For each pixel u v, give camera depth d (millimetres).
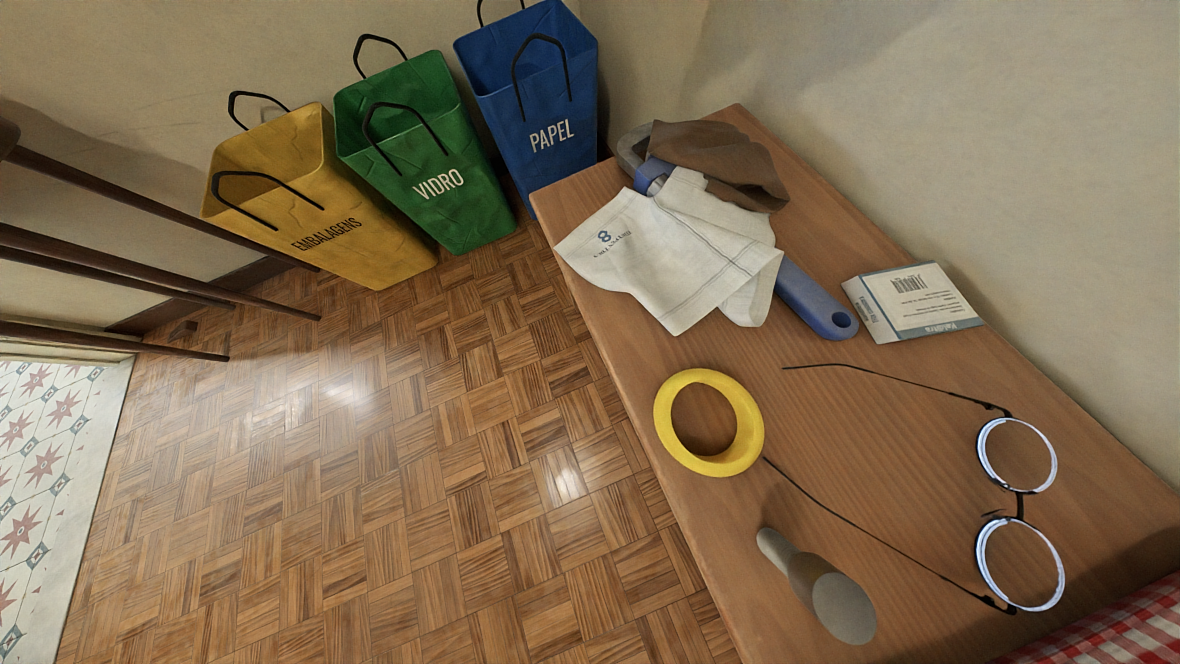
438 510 628
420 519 627
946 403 207
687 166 273
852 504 195
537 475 622
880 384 217
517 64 676
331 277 935
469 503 623
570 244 307
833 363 210
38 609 684
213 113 578
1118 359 181
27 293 734
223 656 591
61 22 428
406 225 752
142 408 861
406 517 633
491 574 569
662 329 260
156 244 752
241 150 616
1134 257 163
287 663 569
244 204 503
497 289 814
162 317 947
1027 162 183
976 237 218
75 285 763
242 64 536
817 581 138
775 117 328
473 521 609
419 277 876
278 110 613
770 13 288
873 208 274
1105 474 181
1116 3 140
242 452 755
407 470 670
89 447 835
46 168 490
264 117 614
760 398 227
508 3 606
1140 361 174
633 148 318
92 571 701
